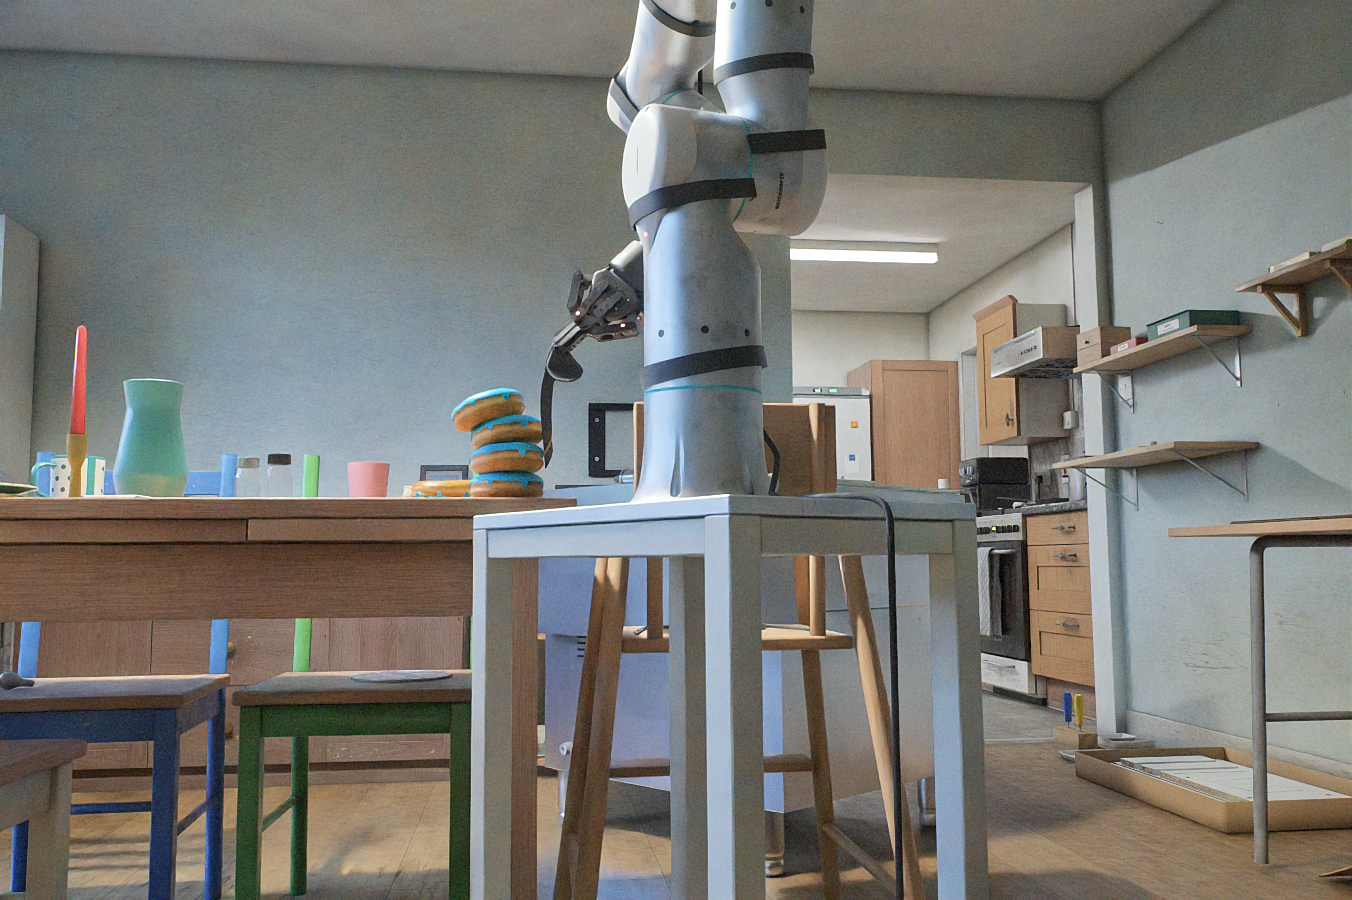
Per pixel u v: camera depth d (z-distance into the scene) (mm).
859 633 1638
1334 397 3144
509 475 1472
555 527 1133
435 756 3481
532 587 1455
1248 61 3528
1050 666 4983
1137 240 4167
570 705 2882
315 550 1445
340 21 3744
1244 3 3549
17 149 3897
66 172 3911
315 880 2413
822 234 6227
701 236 1146
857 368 7851
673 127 1145
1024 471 6189
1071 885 2334
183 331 3910
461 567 1466
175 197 3950
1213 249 3703
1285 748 3333
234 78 4016
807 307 8015
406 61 4046
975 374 7542
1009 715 4888
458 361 4022
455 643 3521
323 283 3987
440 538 1411
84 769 3349
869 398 7571
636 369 4102
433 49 3953
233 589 1427
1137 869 2451
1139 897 2248
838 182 4379
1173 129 3937
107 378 3863
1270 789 2983
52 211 3892
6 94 3910
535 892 1419
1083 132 4421
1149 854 2574
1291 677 3315
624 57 4027
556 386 4059
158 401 1675
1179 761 3414
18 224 3693
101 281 3891
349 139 4048
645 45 1413
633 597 2627
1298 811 2787
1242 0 3559
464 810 1982
